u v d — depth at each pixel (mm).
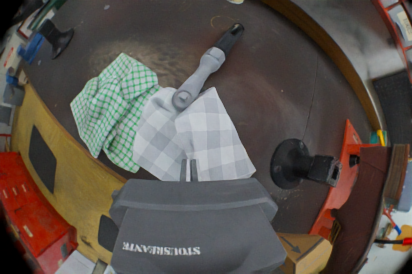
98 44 204
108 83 183
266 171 268
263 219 60
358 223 67
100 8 198
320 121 316
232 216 63
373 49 184
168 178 226
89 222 797
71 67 184
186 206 65
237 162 223
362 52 237
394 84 174
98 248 762
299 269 608
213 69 231
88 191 849
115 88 183
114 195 73
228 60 267
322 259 686
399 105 195
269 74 286
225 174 205
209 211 66
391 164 56
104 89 179
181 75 244
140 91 215
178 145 227
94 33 199
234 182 88
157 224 52
